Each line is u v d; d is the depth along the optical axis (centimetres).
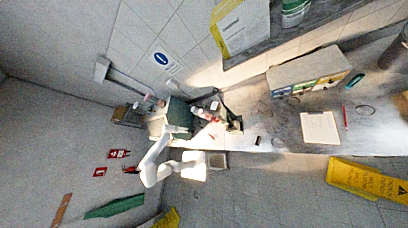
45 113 123.8
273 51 64.2
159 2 45.0
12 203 95.1
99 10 49.1
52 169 120.5
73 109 144.8
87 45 68.0
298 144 59.0
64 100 139.0
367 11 42.1
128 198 176.3
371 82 48.5
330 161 95.1
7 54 77.9
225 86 103.7
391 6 39.6
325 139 52.4
